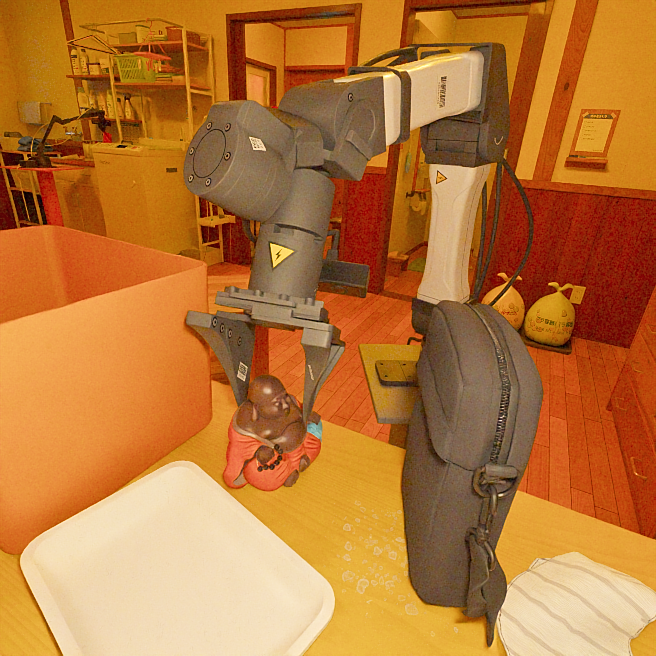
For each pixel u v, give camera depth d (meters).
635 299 2.593
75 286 0.478
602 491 1.528
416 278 3.885
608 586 0.249
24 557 0.256
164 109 3.712
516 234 2.769
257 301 0.295
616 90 2.289
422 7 2.584
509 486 0.204
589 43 2.271
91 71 3.725
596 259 2.612
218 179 0.261
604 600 0.246
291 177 0.296
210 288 1.703
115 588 0.262
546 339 2.623
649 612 0.238
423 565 0.246
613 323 2.696
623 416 1.741
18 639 0.236
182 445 0.391
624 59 2.230
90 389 0.286
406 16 2.603
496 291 2.722
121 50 3.523
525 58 2.455
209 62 3.278
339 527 0.318
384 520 0.326
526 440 0.192
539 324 2.617
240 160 0.259
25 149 4.238
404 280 3.804
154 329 0.321
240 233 3.851
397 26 2.658
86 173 3.651
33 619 0.246
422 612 0.263
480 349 0.206
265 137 0.280
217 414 0.437
